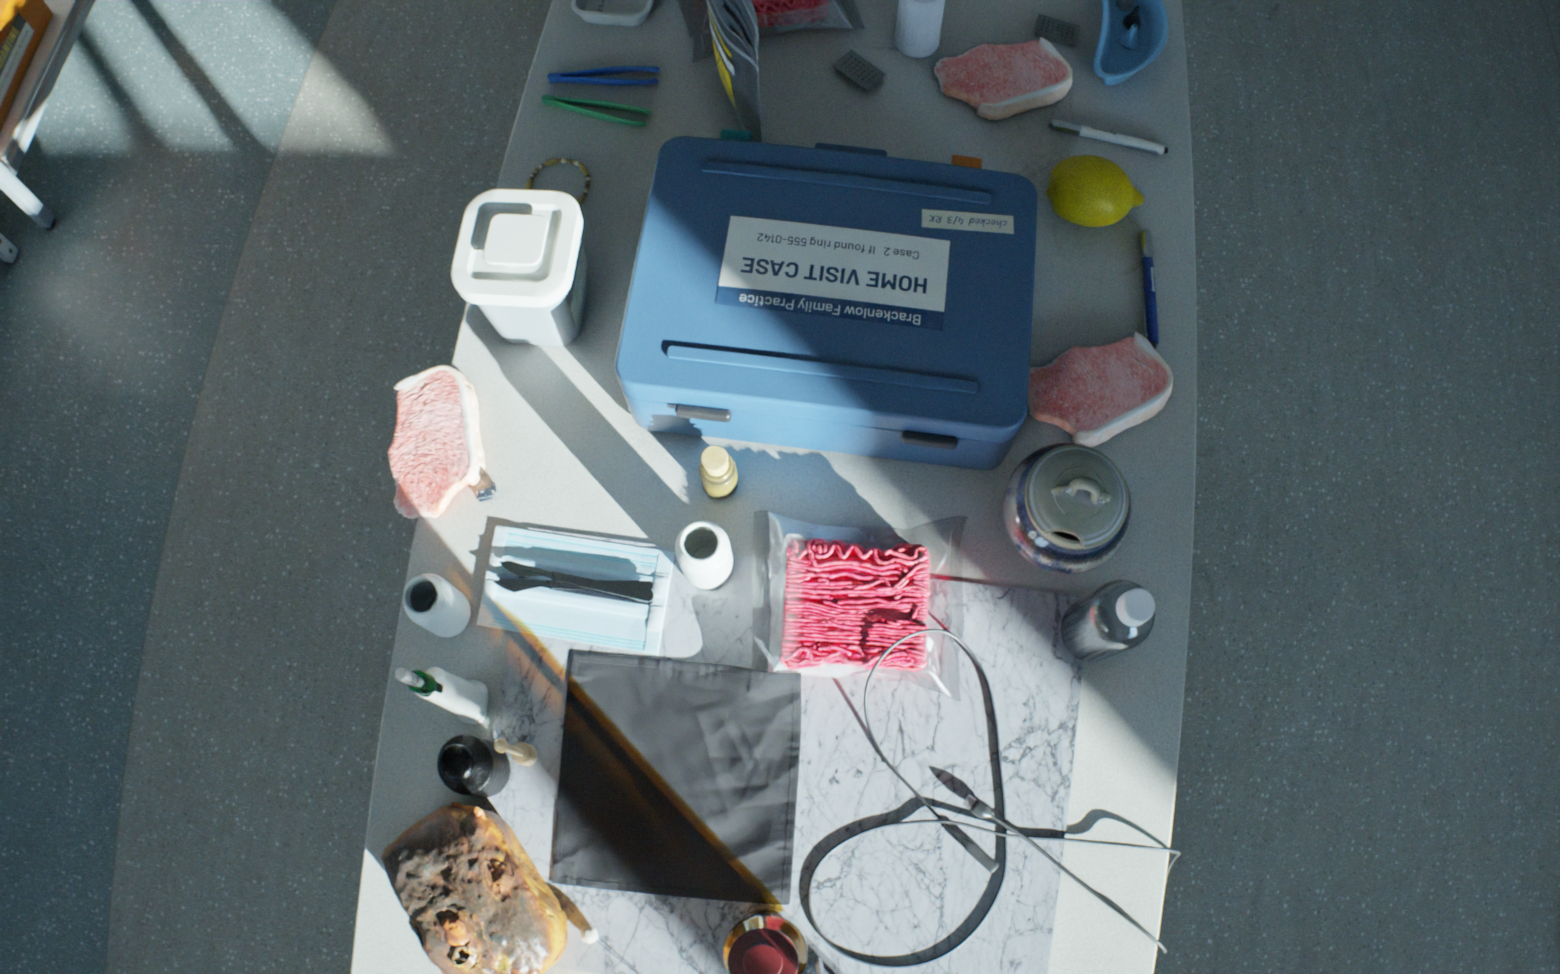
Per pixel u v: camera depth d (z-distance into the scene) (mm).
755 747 1070
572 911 1028
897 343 1048
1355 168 2161
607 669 1090
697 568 1045
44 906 1750
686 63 1279
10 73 1928
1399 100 2216
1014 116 1259
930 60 1280
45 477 1984
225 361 2046
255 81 2230
